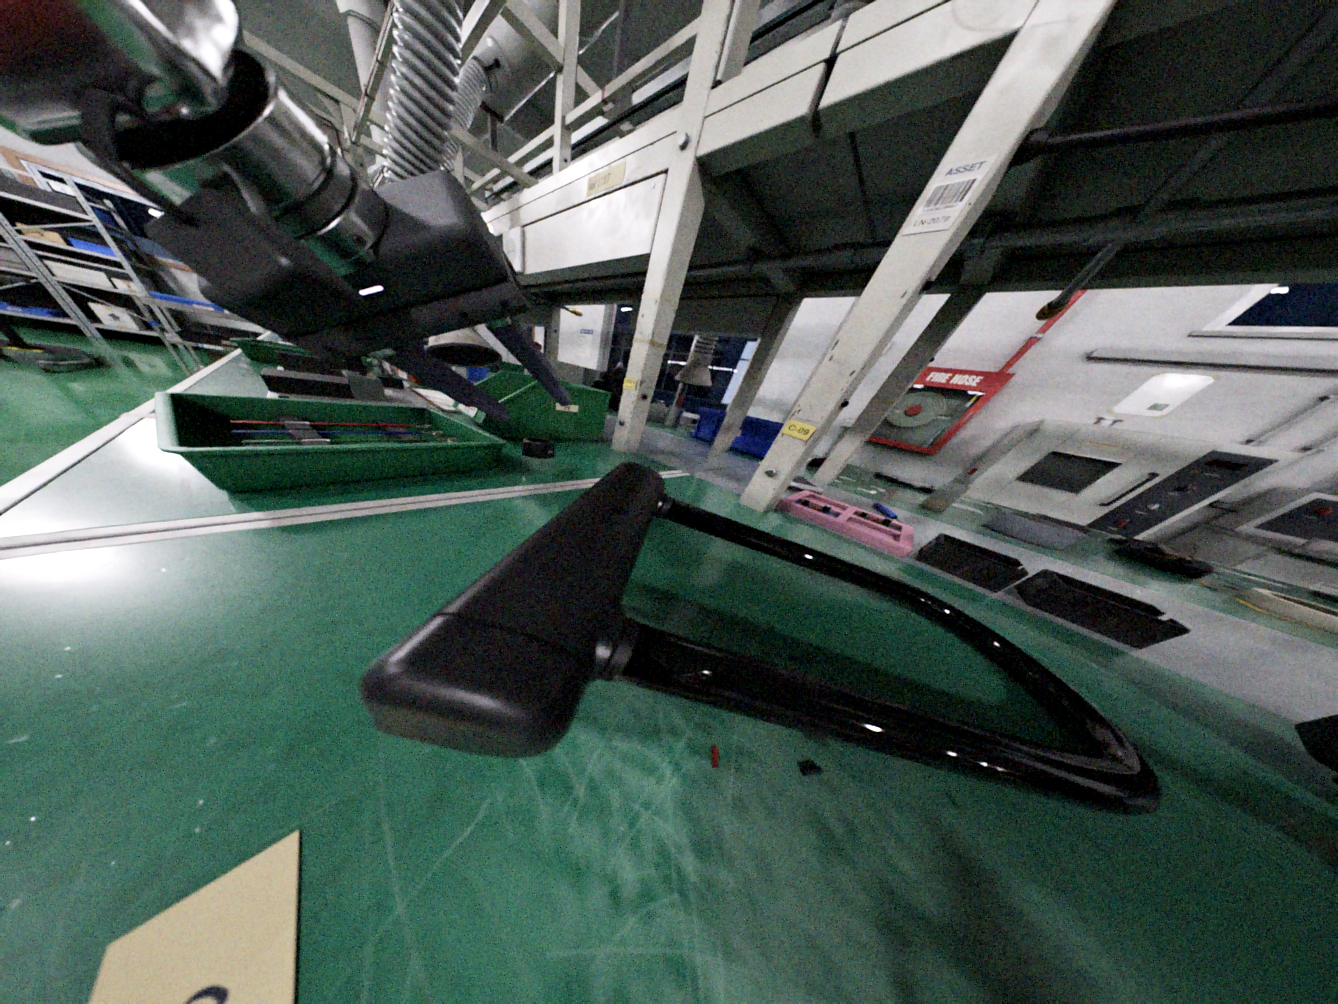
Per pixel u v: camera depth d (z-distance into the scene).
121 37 0.061
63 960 0.051
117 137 0.076
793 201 0.370
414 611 0.132
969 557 0.284
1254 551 1.396
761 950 0.067
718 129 0.278
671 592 0.180
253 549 0.146
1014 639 0.208
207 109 0.072
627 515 0.124
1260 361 1.456
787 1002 0.061
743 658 0.087
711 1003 0.060
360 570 0.147
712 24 0.256
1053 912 0.082
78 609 0.105
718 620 0.165
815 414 0.289
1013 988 0.069
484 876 0.069
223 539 0.149
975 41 0.175
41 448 1.193
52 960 0.051
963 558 0.287
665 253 0.349
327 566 0.146
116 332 3.936
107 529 0.140
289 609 0.121
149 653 0.097
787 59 0.231
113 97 0.065
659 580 0.189
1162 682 0.195
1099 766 0.101
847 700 0.086
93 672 0.089
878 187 0.323
